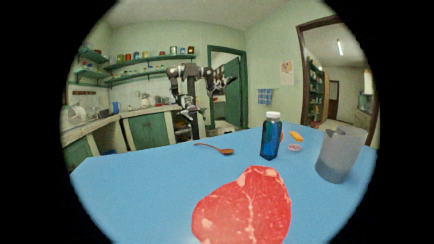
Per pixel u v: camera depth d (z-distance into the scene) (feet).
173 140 5.015
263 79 6.516
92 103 2.597
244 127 9.131
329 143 0.560
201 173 0.915
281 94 5.444
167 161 1.087
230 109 10.711
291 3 2.345
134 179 0.719
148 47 4.485
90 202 0.255
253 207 0.491
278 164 0.945
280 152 1.162
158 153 1.253
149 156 1.161
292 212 0.416
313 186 0.551
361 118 3.124
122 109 4.748
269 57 5.496
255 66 6.896
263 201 0.519
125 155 1.107
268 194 0.569
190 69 2.368
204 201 0.556
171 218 0.443
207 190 0.713
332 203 0.324
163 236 0.308
